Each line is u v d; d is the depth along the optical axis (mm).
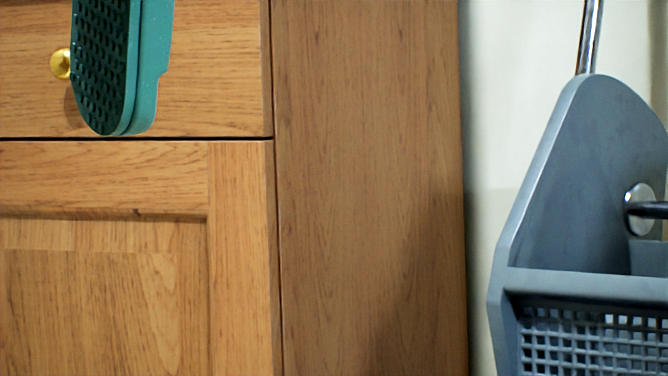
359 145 2095
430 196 2227
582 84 1960
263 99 1943
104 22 533
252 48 1942
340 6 2059
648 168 2047
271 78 1957
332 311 2052
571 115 1948
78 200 2076
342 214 2067
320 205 2030
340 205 2063
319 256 2029
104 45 534
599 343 1828
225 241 1979
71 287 2092
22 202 2118
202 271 2006
